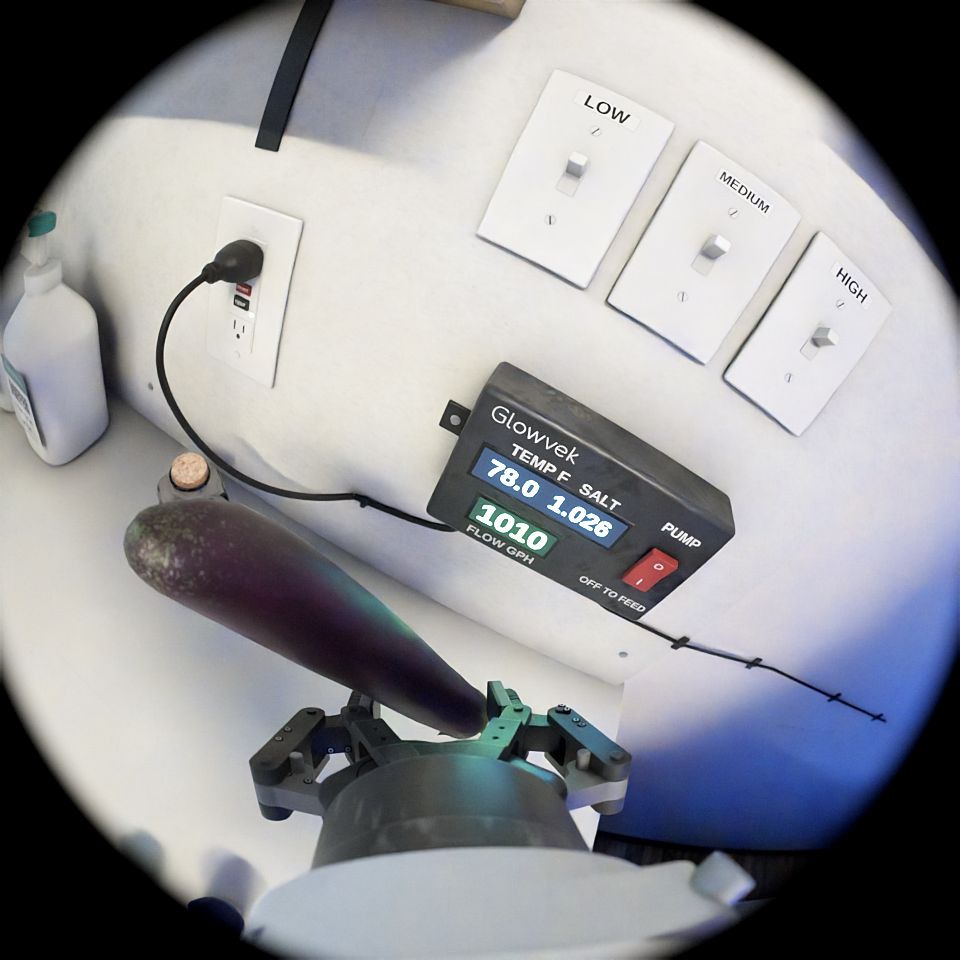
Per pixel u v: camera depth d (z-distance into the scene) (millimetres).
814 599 341
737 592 345
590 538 304
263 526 139
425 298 285
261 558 131
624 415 291
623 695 514
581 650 452
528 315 272
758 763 561
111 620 306
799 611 355
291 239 278
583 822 348
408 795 86
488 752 136
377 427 360
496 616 458
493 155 217
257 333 335
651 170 192
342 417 366
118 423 443
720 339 233
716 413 267
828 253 176
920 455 228
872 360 202
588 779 136
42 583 283
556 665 471
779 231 183
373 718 173
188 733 280
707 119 166
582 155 187
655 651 421
